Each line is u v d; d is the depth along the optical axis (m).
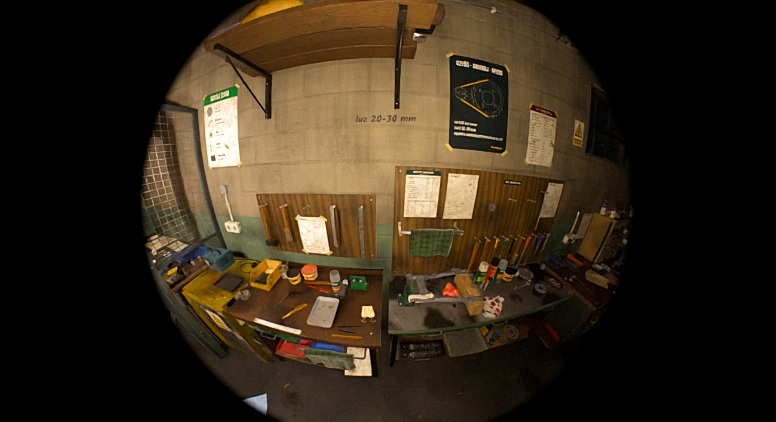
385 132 0.837
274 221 0.997
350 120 0.815
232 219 1.003
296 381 0.791
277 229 1.017
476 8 0.553
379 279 1.082
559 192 0.910
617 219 0.775
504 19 0.559
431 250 0.899
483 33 0.613
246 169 0.893
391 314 0.808
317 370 0.918
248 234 1.061
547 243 1.084
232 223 0.989
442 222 0.987
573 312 0.697
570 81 0.647
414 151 0.869
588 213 0.990
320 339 0.614
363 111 0.800
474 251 1.002
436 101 0.777
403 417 0.621
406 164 0.893
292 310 0.752
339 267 1.119
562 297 0.716
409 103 0.784
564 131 0.777
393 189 0.939
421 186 0.914
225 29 0.529
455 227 0.969
